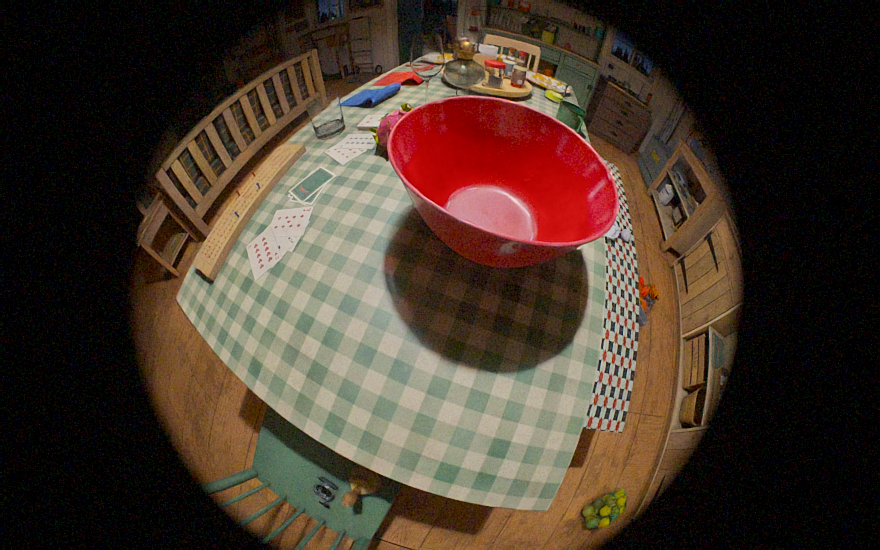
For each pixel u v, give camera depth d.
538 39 1.343
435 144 0.331
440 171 0.361
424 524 0.665
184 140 0.659
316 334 0.293
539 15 1.102
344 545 0.558
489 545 0.591
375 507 0.394
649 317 1.082
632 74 1.180
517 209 0.381
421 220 0.371
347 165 0.431
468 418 0.255
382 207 0.382
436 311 0.311
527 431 0.246
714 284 0.685
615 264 0.702
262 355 0.274
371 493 0.413
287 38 1.856
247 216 0.367
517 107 0.298
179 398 0.748
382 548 0.577
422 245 0.352
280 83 1.196
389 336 0.296
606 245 0.734
